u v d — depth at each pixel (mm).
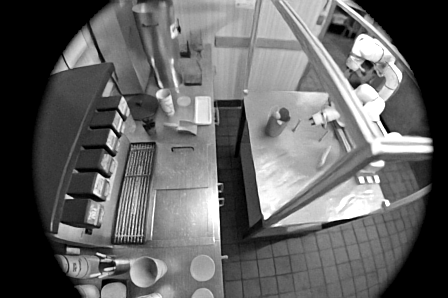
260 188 926
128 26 907
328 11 1414
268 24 1536
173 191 897
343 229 1742
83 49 767
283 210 598
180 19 1433
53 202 326
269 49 1764
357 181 974
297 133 1126
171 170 942
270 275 1505
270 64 1924
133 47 1004
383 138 244
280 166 999
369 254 1623
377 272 1531
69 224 428
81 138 427
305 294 1437
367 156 242
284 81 2144
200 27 1517
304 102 1277
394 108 2219
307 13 1445
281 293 1439
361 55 692
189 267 741
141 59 1144
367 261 1588
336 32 4181
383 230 1751
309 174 987
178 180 917
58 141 400
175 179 919
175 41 1018
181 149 1010
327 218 870
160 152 990
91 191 466
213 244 789
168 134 1073
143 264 655
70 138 407
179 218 835
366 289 1455
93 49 868
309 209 888
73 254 669
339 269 1549
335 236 1704
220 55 1788
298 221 855
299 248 1633
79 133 420
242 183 1918
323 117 1001
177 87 1285
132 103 1147
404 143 249
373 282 1483
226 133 2233
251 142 1066
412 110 1920
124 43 890
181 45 1584
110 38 848
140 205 843
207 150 1019
